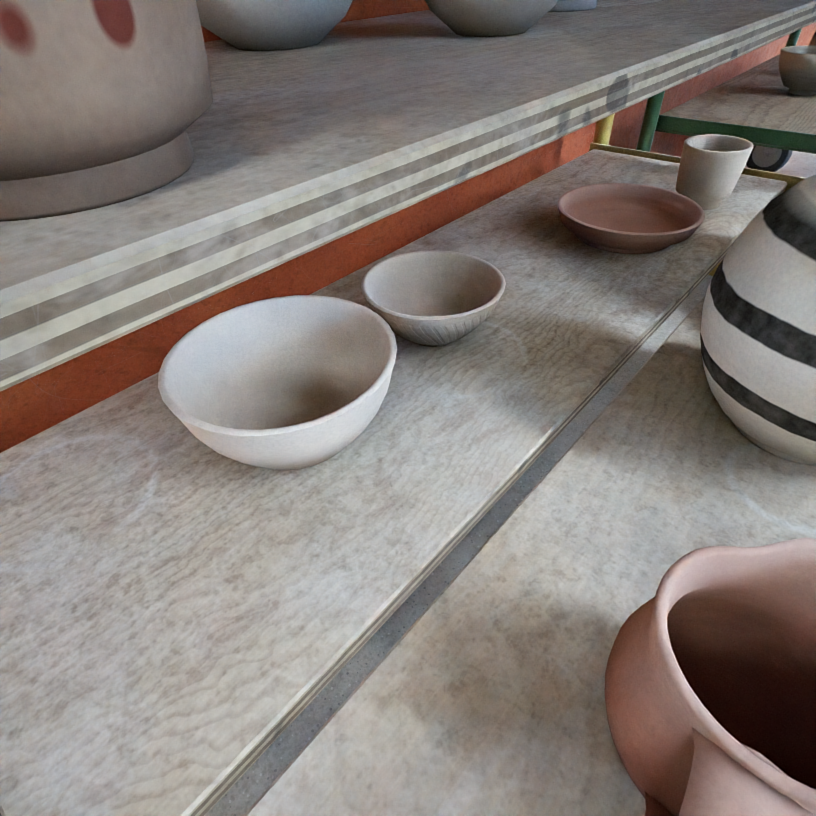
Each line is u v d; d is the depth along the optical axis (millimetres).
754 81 1138
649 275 496
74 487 319
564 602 252
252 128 159
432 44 287
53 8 85
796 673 201
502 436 339
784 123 877
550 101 179
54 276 89
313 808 195
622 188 601
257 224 113
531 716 215
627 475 311
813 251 238
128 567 275
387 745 209
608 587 257
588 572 264
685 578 179
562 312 451
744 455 320
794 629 194
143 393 387
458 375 390
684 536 278
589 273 503
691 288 489
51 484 322
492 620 247
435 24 364
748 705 209
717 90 1084
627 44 262
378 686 226
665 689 157
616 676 186
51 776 205
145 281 100
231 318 337
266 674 232
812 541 180
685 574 177
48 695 228
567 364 395
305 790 199
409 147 139
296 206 119
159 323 462
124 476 324
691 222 539
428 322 366
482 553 274
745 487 301
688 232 505
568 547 275
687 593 192
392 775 202
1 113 88
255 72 237
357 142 143
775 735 201
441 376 389
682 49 247
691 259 517
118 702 225
